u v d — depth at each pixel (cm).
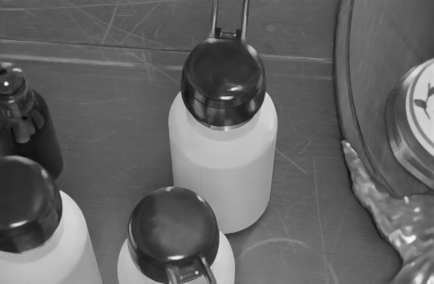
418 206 72.0
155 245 54.1
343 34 79.5
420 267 69.6
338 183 74.9
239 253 72.4
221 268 59.1
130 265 59.1
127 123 77.4
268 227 73.3
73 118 77.6
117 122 77.4
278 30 81.4
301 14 82.1
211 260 55.8
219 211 69.1
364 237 72.9
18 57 80.2
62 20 81.9
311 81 79.1
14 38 81.1
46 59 80.1
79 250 60.5
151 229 54.5
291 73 79.4
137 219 54.8
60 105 78.1
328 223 73.4
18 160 56.5
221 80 58.8
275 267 71.9
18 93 65.2
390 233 71.0
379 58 78.4
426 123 72.0
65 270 59.9
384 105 76.4
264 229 73.2
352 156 74.2
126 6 82.5
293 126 77.2
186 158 64.1
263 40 80.9
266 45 80.7
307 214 73.8
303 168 75.5
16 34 81.2
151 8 82.4
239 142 62.8
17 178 55.9
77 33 81.3
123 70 79.6
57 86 78.9
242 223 71.6
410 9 80.5
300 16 82.0
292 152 76.2
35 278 59.2
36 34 81.2
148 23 81.7
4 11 82.3
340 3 81.1
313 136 76.8
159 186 74.9
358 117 75.9
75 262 60.4
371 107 76.3
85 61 80.0
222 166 63.3
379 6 80.7
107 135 76.9
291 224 73.4
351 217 73.7
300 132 77.0
